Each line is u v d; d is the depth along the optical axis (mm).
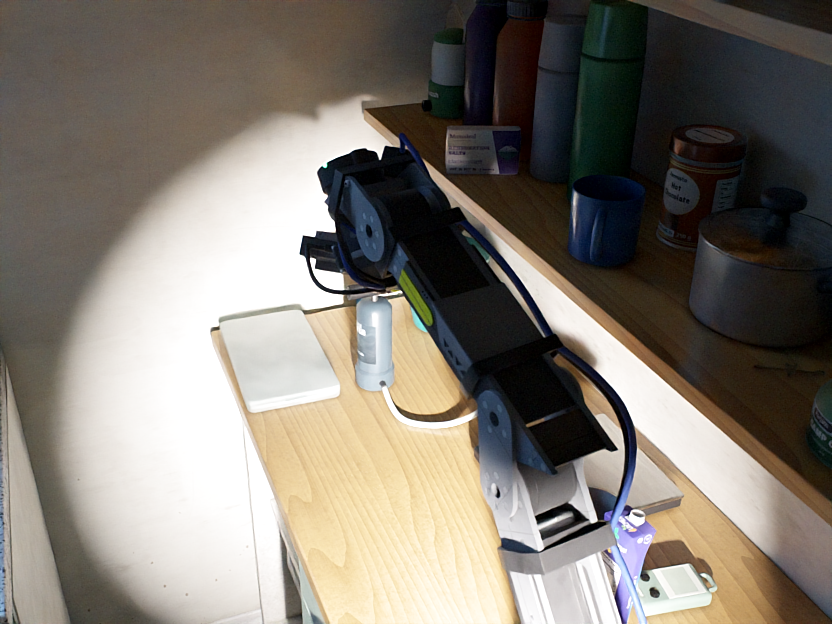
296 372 1518
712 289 877
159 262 1563
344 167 818
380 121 1466
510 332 717
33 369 1569
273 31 1451
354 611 1074
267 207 1589
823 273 828
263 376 1507
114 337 1597
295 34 1466
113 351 1609
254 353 1568
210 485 1824
